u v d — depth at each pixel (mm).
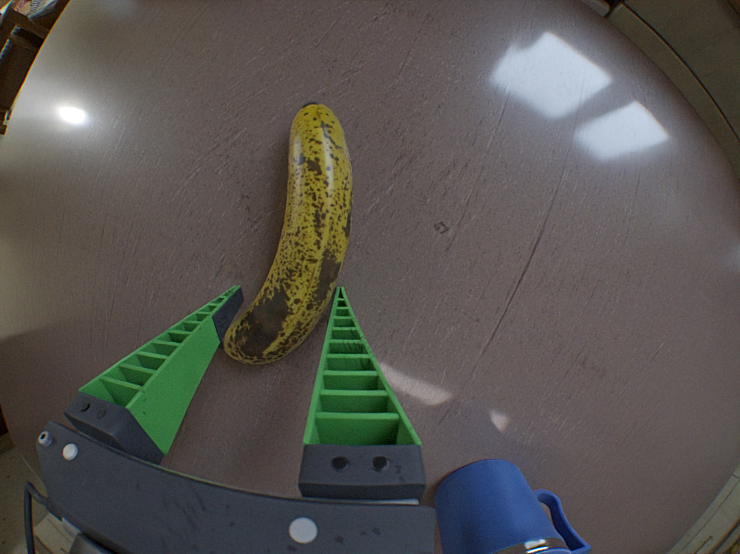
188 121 175
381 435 82
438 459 190
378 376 97
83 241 192
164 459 211
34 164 190
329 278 153
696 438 175
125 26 166
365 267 178
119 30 167
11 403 257
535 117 160
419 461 63
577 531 196
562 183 164
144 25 166
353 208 175
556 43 150
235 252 182
